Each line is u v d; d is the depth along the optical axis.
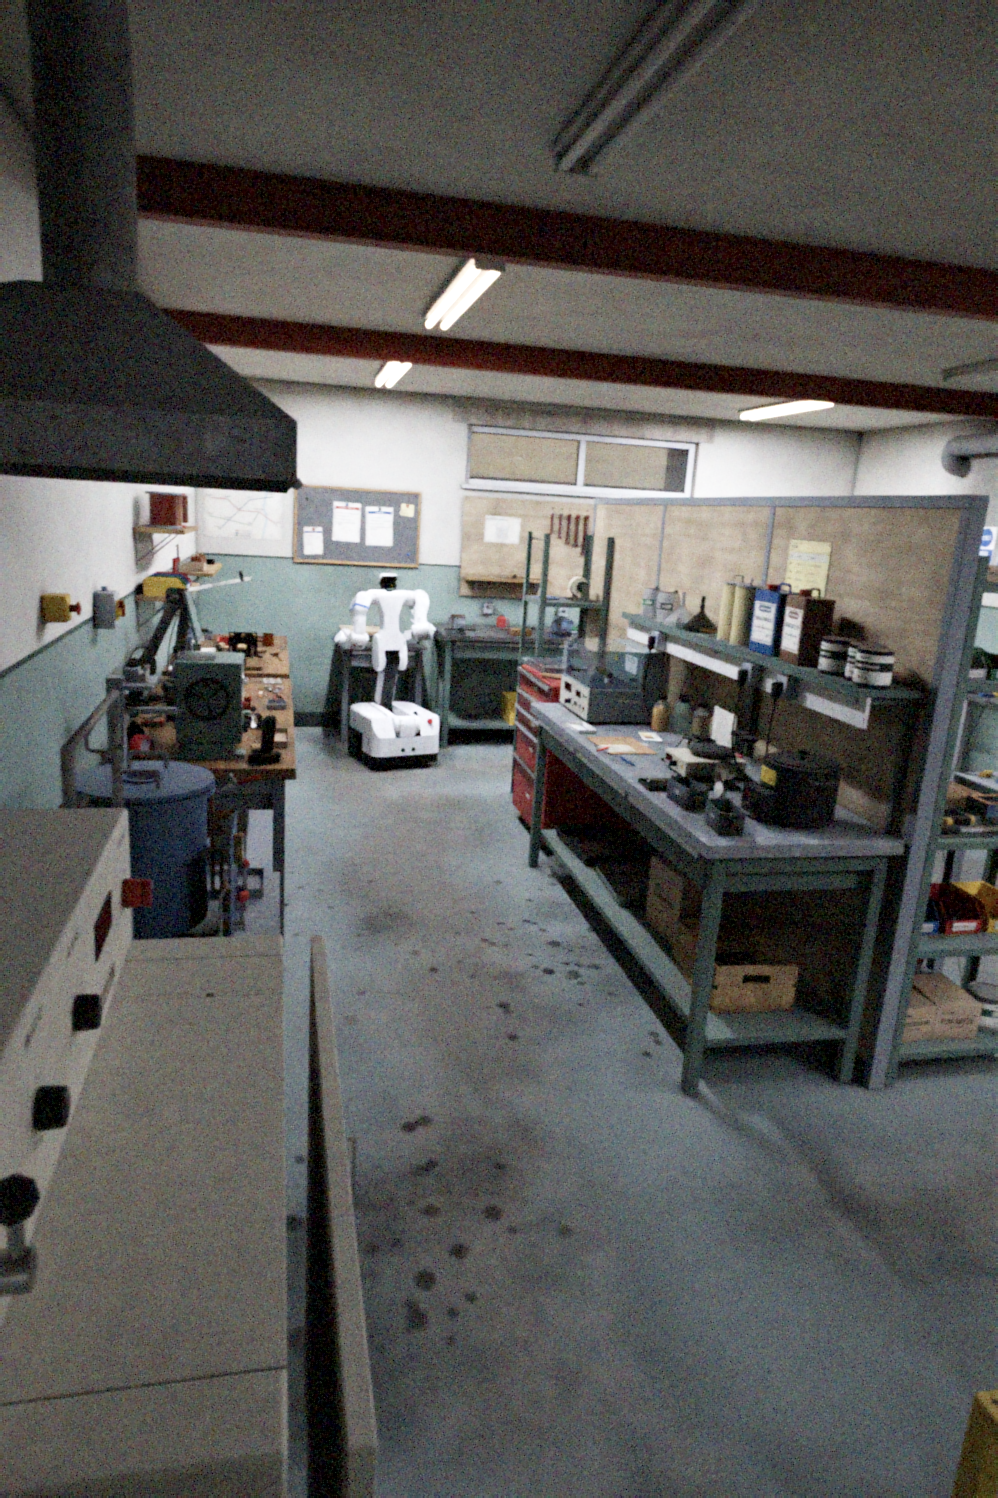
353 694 7.971
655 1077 3.226
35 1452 0.542
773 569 3.875
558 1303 2.273
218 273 3.915
